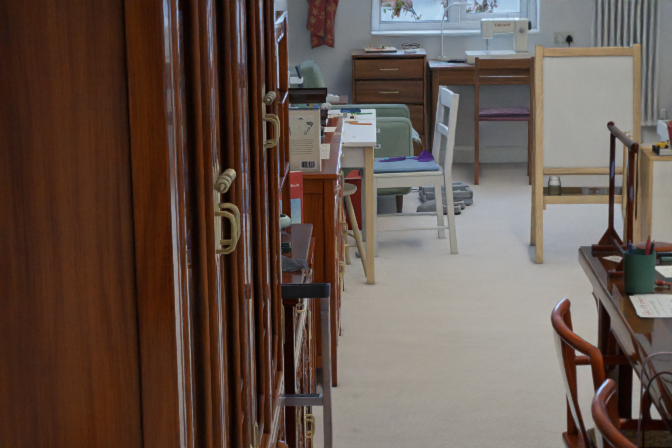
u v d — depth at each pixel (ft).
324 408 11.633
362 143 24.509
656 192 25.919
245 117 8.199
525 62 33.095
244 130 8.126
